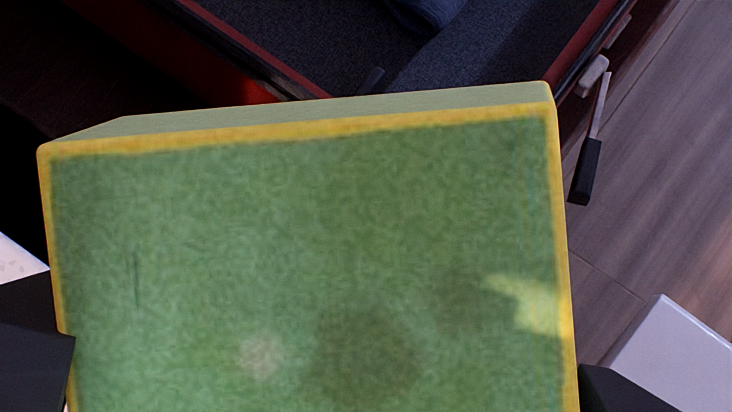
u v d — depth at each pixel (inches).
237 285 6.28
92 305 6.34
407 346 6.25
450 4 26.23
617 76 28.98
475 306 6.21
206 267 6.28
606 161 49.61
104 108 28.05
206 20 23.25
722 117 50.40
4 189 37.05
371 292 6.23
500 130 6.09
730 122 50.36
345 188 6.18
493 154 6.11
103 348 6.37
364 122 6.14
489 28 27.60
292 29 27.35
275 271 6.26
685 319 12.68
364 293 6.24
